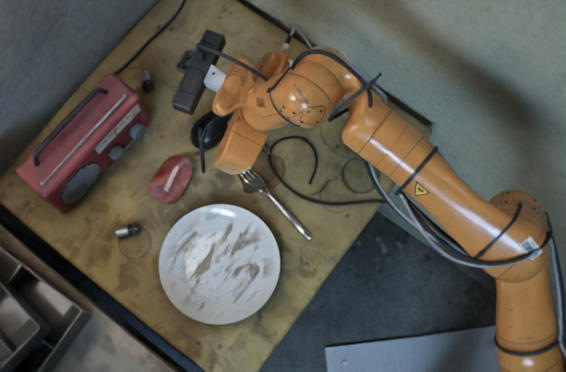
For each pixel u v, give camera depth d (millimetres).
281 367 1806
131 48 1275
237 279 1143
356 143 802
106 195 1190
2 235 1046
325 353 1807
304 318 1845
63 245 1163
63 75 1200
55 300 1013
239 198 1188
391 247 1903
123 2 1222
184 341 1116
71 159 1078
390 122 792
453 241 834
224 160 985
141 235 1169
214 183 1196
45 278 1010
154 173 1202
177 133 1224
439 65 1068
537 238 764
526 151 1108
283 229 1172
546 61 876
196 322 1125
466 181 1369
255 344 1115
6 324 948
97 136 1091
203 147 1199
